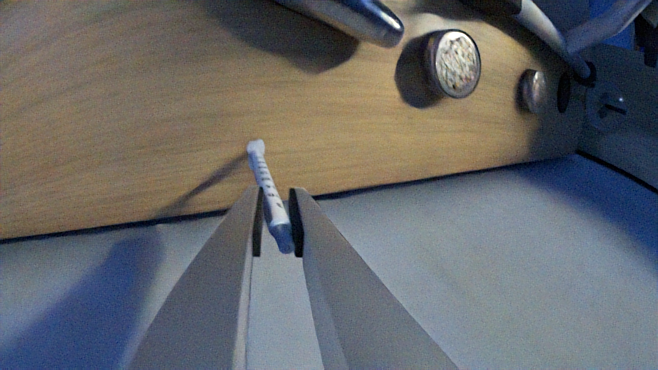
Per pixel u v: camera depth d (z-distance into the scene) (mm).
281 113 135
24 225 78
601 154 400
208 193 137
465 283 111
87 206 104
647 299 56
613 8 87
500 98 201
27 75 53
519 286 104
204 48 104
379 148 171
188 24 94
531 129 249
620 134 329
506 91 201
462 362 71
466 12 148
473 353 74
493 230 155
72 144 88
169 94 106
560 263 114
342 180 170
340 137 156
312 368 73
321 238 53
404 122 169
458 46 138
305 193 82
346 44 131
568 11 201
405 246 142
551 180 258
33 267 76
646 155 255
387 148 173
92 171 100
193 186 132
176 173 125
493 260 126
